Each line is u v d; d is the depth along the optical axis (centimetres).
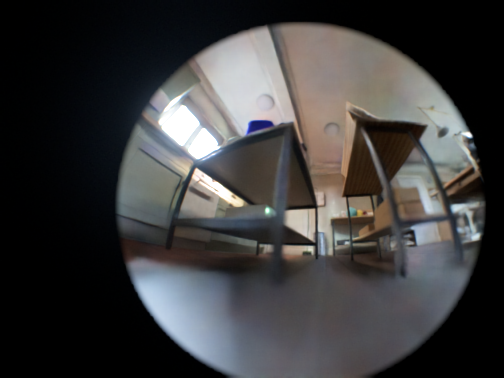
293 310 17.0
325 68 118.9
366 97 154.4
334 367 5.2
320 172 351.4
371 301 17.7
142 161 45.3
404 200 41.7
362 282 31.9
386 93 136.9
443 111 120.5
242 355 6.0
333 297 22.7
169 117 91.2
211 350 5.4
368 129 53.1
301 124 224.2
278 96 151.0
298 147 74.2
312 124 226.6
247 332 9.6
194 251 82.1
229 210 86.3
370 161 80.4
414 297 14.1
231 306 15.3
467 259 20.9
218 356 5.0
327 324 12.4
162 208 63.8
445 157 228.4
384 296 18.6
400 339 6.4
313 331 11.0
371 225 80.2
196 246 98.5
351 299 20.4
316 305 19.1
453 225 27.1
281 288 29.5
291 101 166.4
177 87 66.1
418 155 256.5
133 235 41.3
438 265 27.9
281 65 110.0
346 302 19.3
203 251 99.2
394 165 80.1
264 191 136.7
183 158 81.4
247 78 129.3
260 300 20.0
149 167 51.4
